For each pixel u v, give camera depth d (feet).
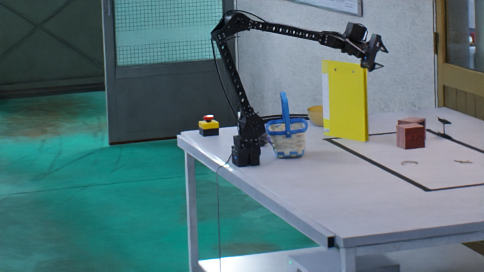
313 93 28.341
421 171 16.686
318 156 17.748
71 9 40.602
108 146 32.138
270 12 30.455
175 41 32.390
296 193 15.822
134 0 32.006
